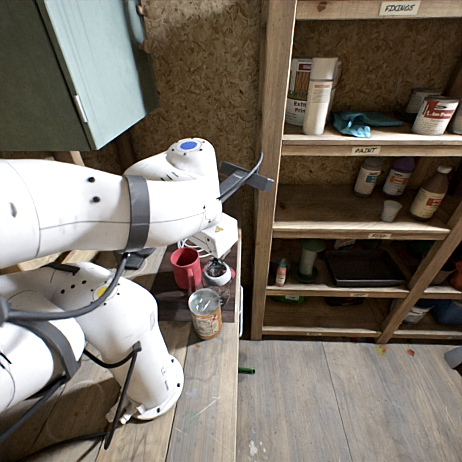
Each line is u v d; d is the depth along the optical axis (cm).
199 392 51.2
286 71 63.5
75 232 21.1
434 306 143.2
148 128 109.9
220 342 59.7
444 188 88.5
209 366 55.3
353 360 137.9
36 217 18.0
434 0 54.7
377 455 106.1
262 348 143.8
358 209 105.0
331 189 119.6
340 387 127.2
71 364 25.5
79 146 49.5
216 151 115.3
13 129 47.8
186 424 46.9
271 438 111.0
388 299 156.0
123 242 23.8
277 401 122.4
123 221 22.6
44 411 48.8
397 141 73.5
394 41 88.4
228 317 65.0
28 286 30.9
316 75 68.0
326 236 97.0
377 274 123.7
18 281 30.6
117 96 57.2
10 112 45.9
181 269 67.4
